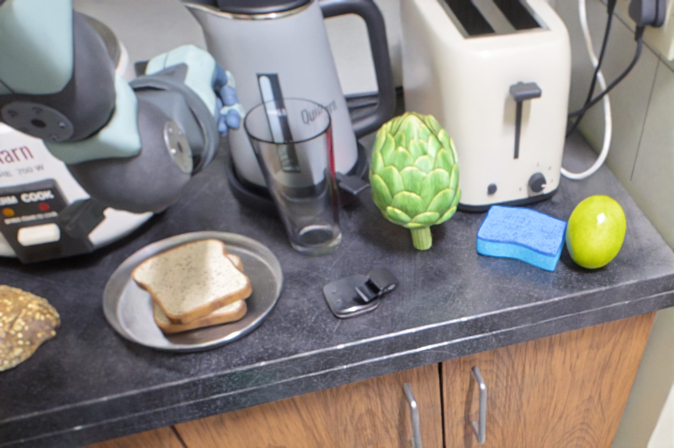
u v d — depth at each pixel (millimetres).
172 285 665
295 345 665
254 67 662
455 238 782
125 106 353
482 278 742
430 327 694
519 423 958
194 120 425
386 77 764
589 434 1064
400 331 686
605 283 750
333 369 692
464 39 674
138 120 365
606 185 866
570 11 908
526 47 676
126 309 677
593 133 938
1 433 600
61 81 294
